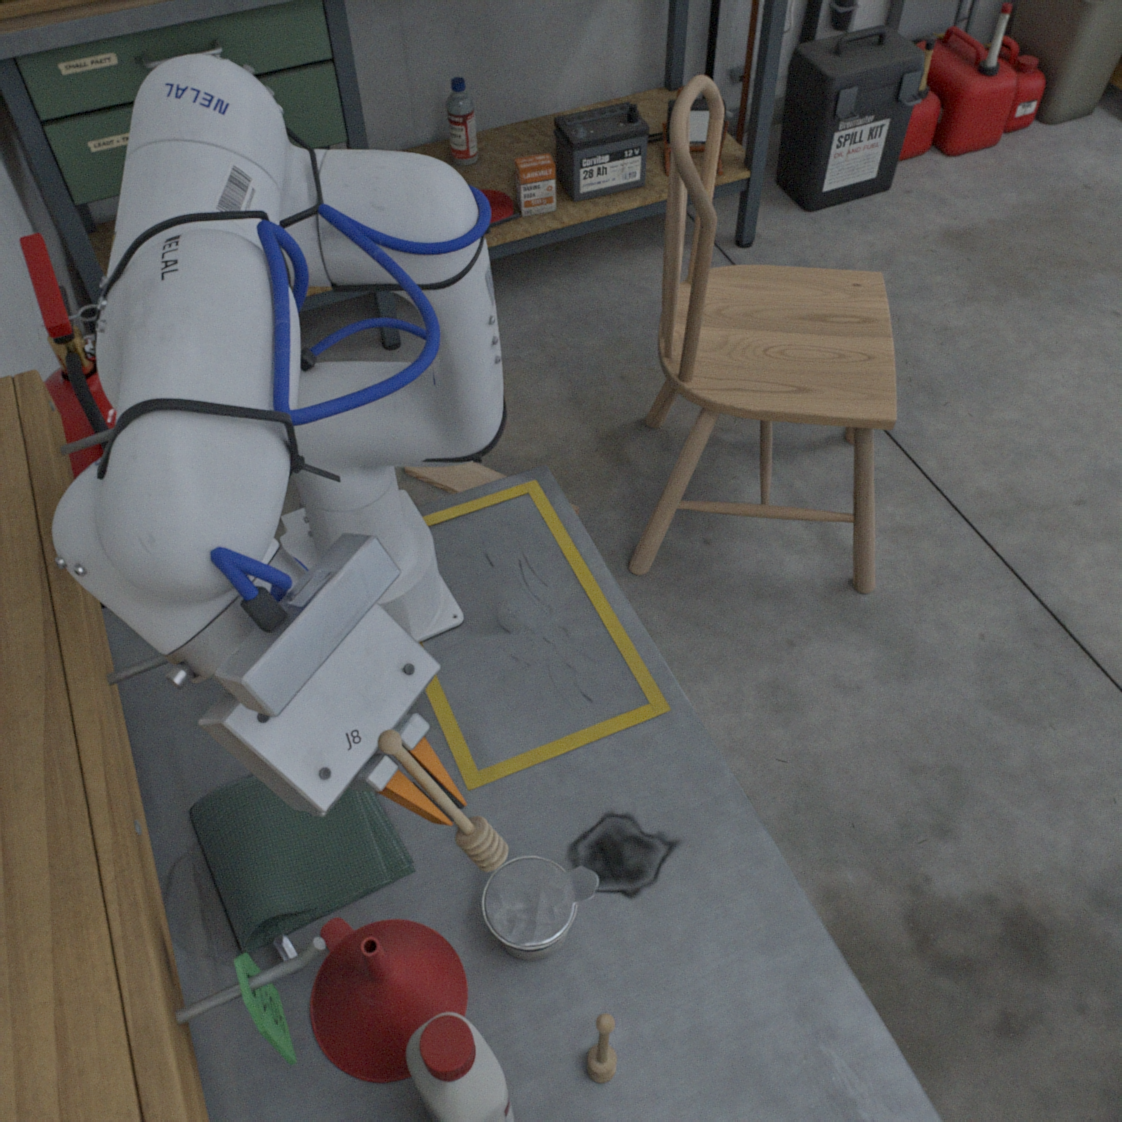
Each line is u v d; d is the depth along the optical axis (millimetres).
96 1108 483
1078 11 2989
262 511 472
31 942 531
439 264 642
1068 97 3185
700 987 799
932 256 2853
